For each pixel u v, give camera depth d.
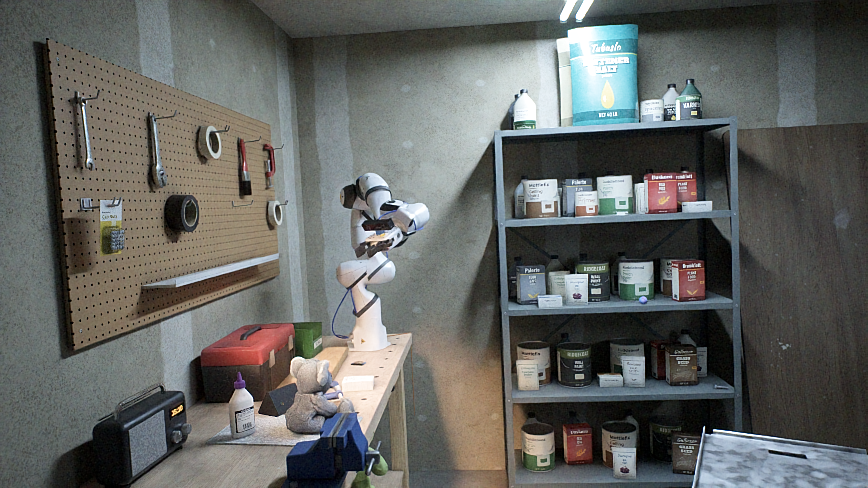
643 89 3.018
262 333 2.065
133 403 1.556
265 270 2.514
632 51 2.723
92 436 1.291
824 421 2.740
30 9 1.248
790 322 2.806
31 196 1.228
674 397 2.708
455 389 3.190
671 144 3.025
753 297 2.833
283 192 2.873
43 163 1.266
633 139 3.038
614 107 2.717
